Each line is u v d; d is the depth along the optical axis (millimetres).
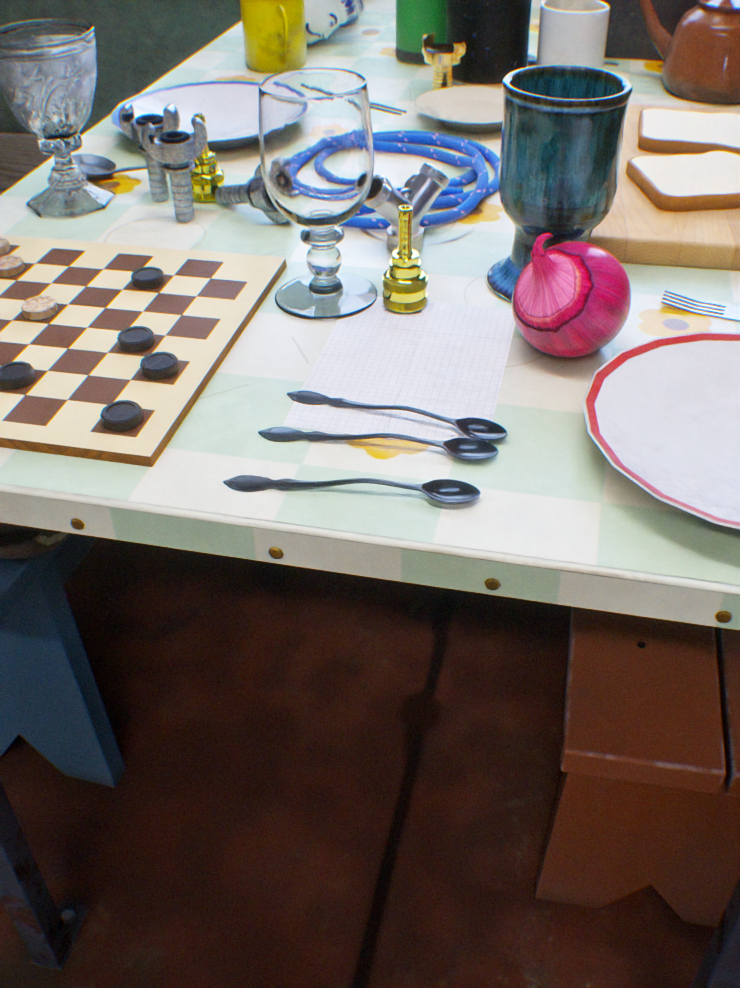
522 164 666
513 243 733
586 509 538
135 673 1431
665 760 784
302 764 1304
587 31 1086
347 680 1418
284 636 1487
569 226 684
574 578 507
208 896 1156
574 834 1055
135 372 640
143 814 1245
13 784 1279
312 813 1245
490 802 1256
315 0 1262
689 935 1110
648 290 742
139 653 1461
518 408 617
